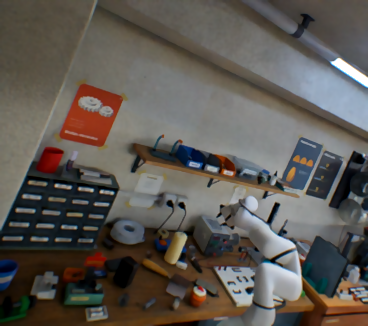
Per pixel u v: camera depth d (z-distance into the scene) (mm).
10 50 708
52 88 766
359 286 2282
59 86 773
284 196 2474
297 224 2653
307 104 1859
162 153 1691
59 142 1524
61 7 733
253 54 1386
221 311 1472
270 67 1455
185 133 1861
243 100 2015
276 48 1443
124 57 1567
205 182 2037
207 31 1244
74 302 1174
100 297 1214
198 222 2009
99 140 1611
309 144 2456
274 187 2085
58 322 1097
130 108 1651
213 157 1883
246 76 1730
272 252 1096
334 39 1452
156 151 1681
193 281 1577
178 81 1748
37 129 775
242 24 1317
